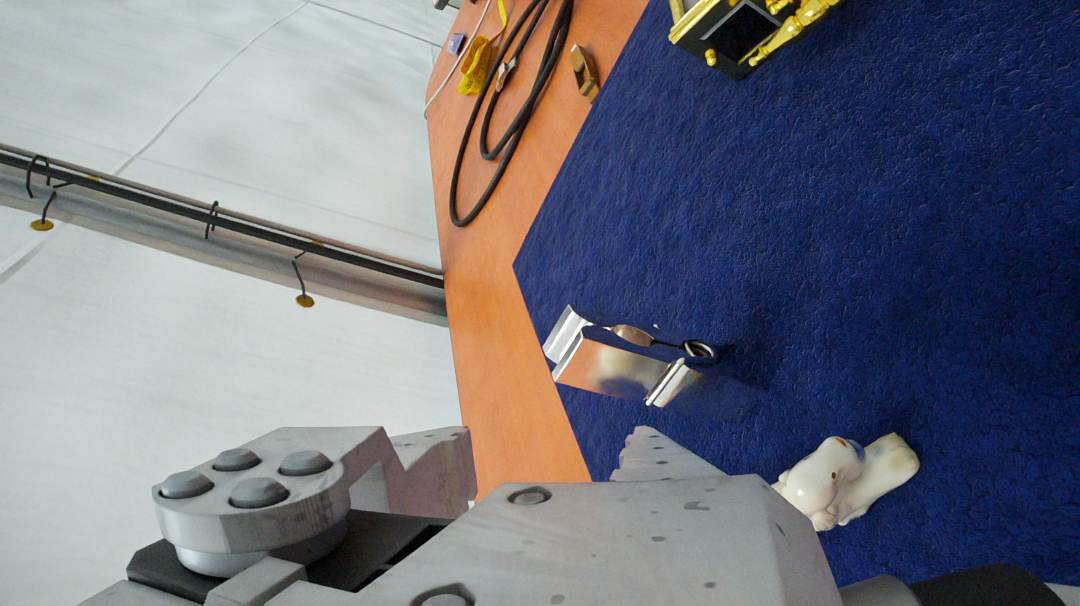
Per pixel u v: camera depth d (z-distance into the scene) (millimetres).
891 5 161
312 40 1251
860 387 149
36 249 374
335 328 510
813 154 188
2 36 611
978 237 122
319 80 1028
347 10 1730
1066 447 94
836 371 159
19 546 228
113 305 381
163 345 384
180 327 409
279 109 833
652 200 277
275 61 1016
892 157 155
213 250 498
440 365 542
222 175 612
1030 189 111
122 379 337
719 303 217
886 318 146
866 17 171
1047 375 99
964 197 128
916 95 148
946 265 130
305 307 509
